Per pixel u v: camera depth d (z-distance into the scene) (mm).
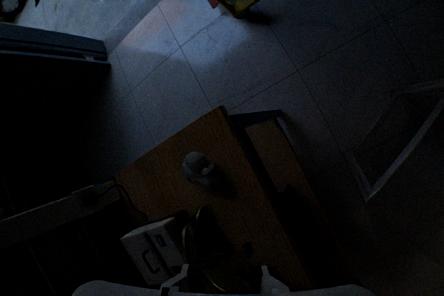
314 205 1078
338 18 1085
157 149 612
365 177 675
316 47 1164
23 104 1413
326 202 1262
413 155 483
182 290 149
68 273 2061
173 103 1608
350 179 1187
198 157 526
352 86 1117
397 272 1103
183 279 150
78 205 561
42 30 1301
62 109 1822
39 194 1996
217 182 525
